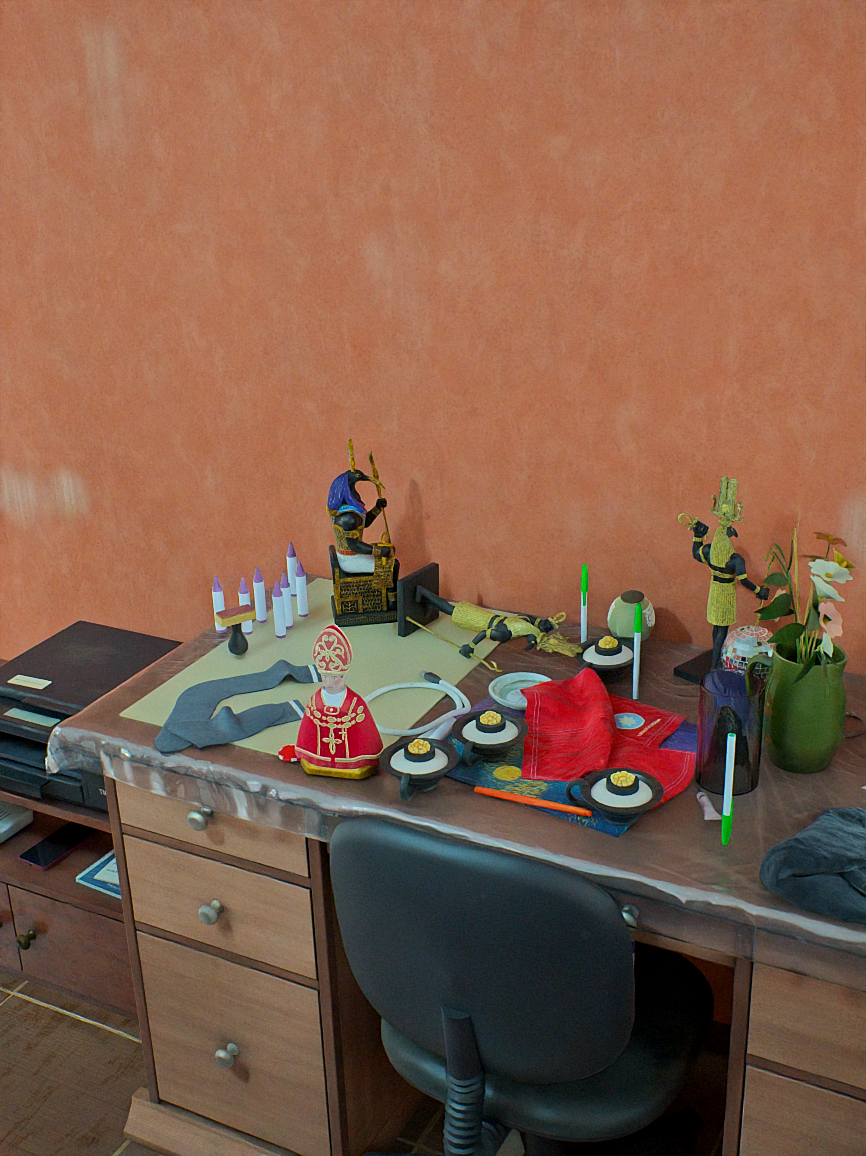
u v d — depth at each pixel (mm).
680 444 2054
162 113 2259
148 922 2110
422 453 2267
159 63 2227
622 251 1987
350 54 2069
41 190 2431
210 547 2553
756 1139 1717
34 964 2587
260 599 2238
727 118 1853
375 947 1677
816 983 1592
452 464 2248
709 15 1816
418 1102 2329
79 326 2505
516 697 1980
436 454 2255
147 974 2157
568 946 1537
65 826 2652
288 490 2422
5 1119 2337
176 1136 2247
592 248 2006
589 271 2021
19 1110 2354
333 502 2173
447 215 2092
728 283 1933
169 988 2145
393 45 2033
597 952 1538
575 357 2080
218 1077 2170
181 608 2644
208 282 2339
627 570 2172
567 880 1514
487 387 2167
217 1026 2125
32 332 2562
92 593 2740
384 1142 2230
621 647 2029
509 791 1768
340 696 1782
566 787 1710
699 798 1728
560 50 1923
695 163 1894
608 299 2023
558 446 2148
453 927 1571
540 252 2045
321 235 2205
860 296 1858
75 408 2582
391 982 1694
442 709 1977
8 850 2599
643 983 1954
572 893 1513
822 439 1953
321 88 2111
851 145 1794
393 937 1643
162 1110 2263
